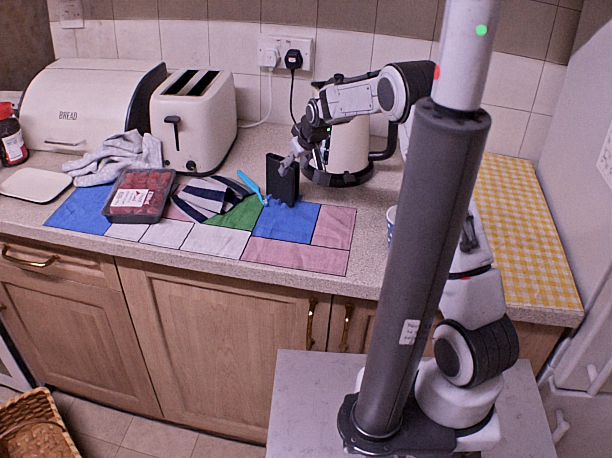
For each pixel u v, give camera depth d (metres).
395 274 0.374
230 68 1.302
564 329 0.933
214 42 1.263
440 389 0.514
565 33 1.067
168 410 1.372
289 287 0.952
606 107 0.852
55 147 1.189
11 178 1.076
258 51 1.226
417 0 1.102
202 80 1.146
